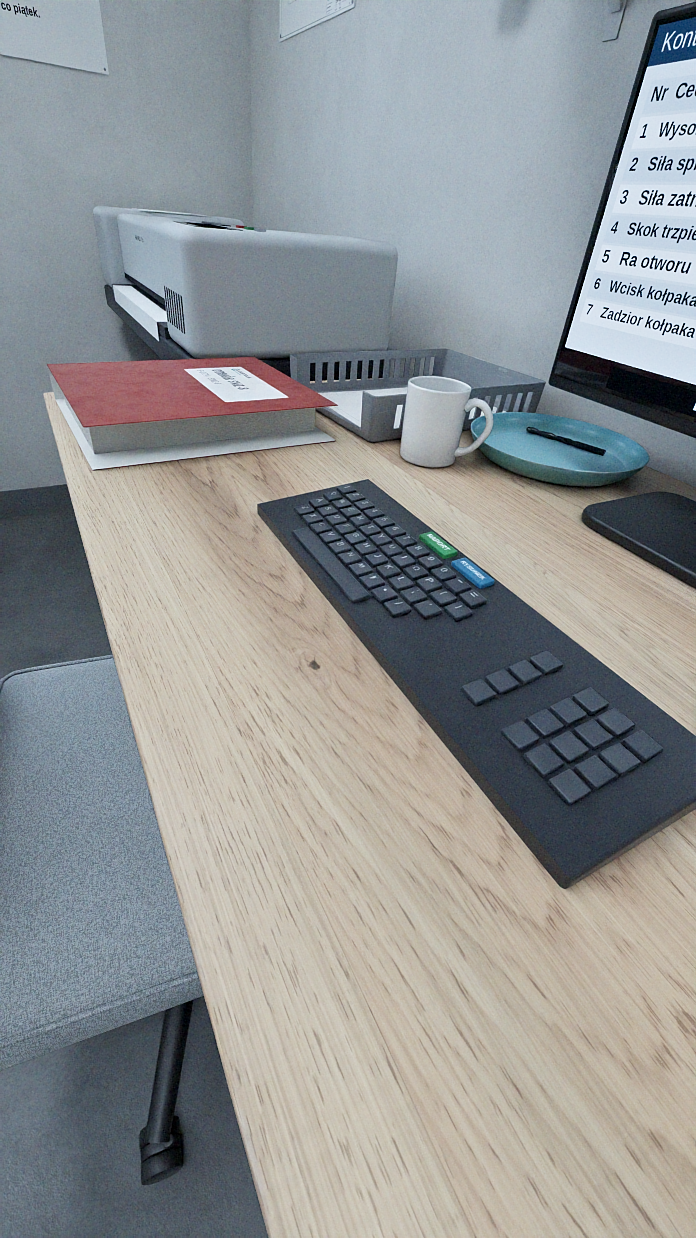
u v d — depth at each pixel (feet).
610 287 1.916
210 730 1.047
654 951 0.786
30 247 5.215
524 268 2.972
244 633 1.293
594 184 2.525
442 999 0.715
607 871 0.880
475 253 3.257
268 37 4.809
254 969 0.725
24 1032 1.393
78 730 2.118
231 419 2.288
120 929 1.573
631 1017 0.716
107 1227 2.092
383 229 3.983
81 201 5.203
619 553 1.790
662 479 2.401
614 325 1.935
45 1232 2.070
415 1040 0.676
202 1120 2.359
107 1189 2.172
